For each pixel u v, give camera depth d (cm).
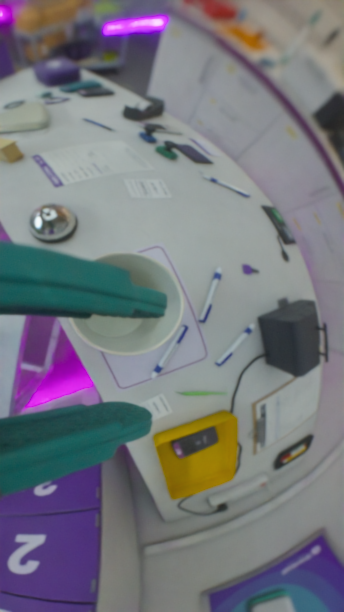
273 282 25.9
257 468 43.7
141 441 42.6
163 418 39.9
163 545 46.0
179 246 27.3
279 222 17.6
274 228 19.8
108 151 19.1
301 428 37.0
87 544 31.5
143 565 42.0
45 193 25.6
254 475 44.9
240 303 29.3
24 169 22.9
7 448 5.3
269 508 34.9
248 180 14.1
